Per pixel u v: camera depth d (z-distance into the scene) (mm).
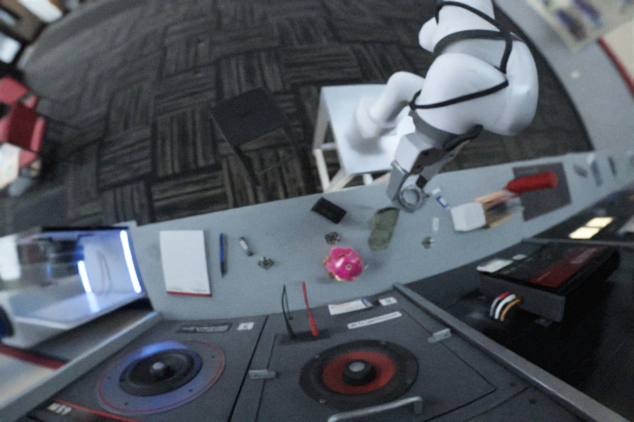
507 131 161
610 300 137
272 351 323
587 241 325
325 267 549
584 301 171
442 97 167
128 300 617
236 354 316
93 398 133
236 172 1464
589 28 920
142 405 147
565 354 113
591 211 532
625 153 719
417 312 373
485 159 1570
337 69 1584
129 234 750
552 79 1828
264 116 839
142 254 527
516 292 257
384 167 690
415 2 1796
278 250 548
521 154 1607
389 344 285
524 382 110
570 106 1795
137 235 531
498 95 136
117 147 1439
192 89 1514
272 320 466
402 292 482
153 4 1646
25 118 748
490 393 121
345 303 479
